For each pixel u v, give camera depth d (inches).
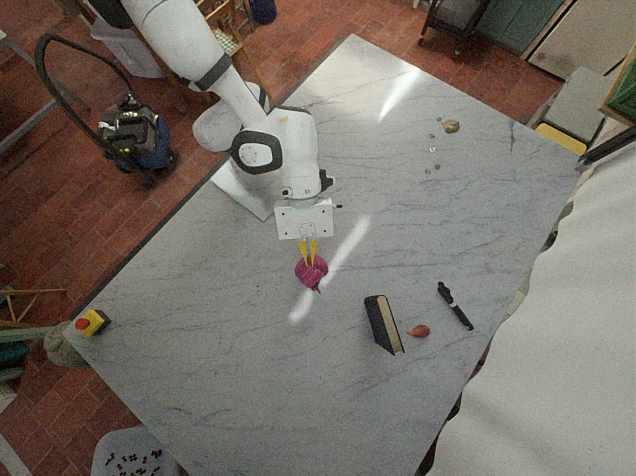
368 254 38.31
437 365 33.89
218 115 27.10
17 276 74.19
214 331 35.83
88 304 37.32
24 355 67.69
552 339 26.22
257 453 31.67
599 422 18.61
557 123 61.00
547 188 40.51
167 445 32.14
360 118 45.12
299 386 33.64
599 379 20.47
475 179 41.27
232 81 20.50
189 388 33.90
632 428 16.85
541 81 88.73
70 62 97.16
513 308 68.14
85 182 82.29
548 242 72.65
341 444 31.71
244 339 35.44
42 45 49.98
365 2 101.80
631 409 17.59
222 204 41.21
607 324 22.60
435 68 91.49
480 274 37.05
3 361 63.10
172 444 32.16
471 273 37.12
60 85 79.83
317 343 35.05
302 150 19.03
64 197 80.98
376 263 37.90
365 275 37.45
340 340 35.08
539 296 33.66
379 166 42.37
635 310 21.60
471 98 45.72
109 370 34.76
